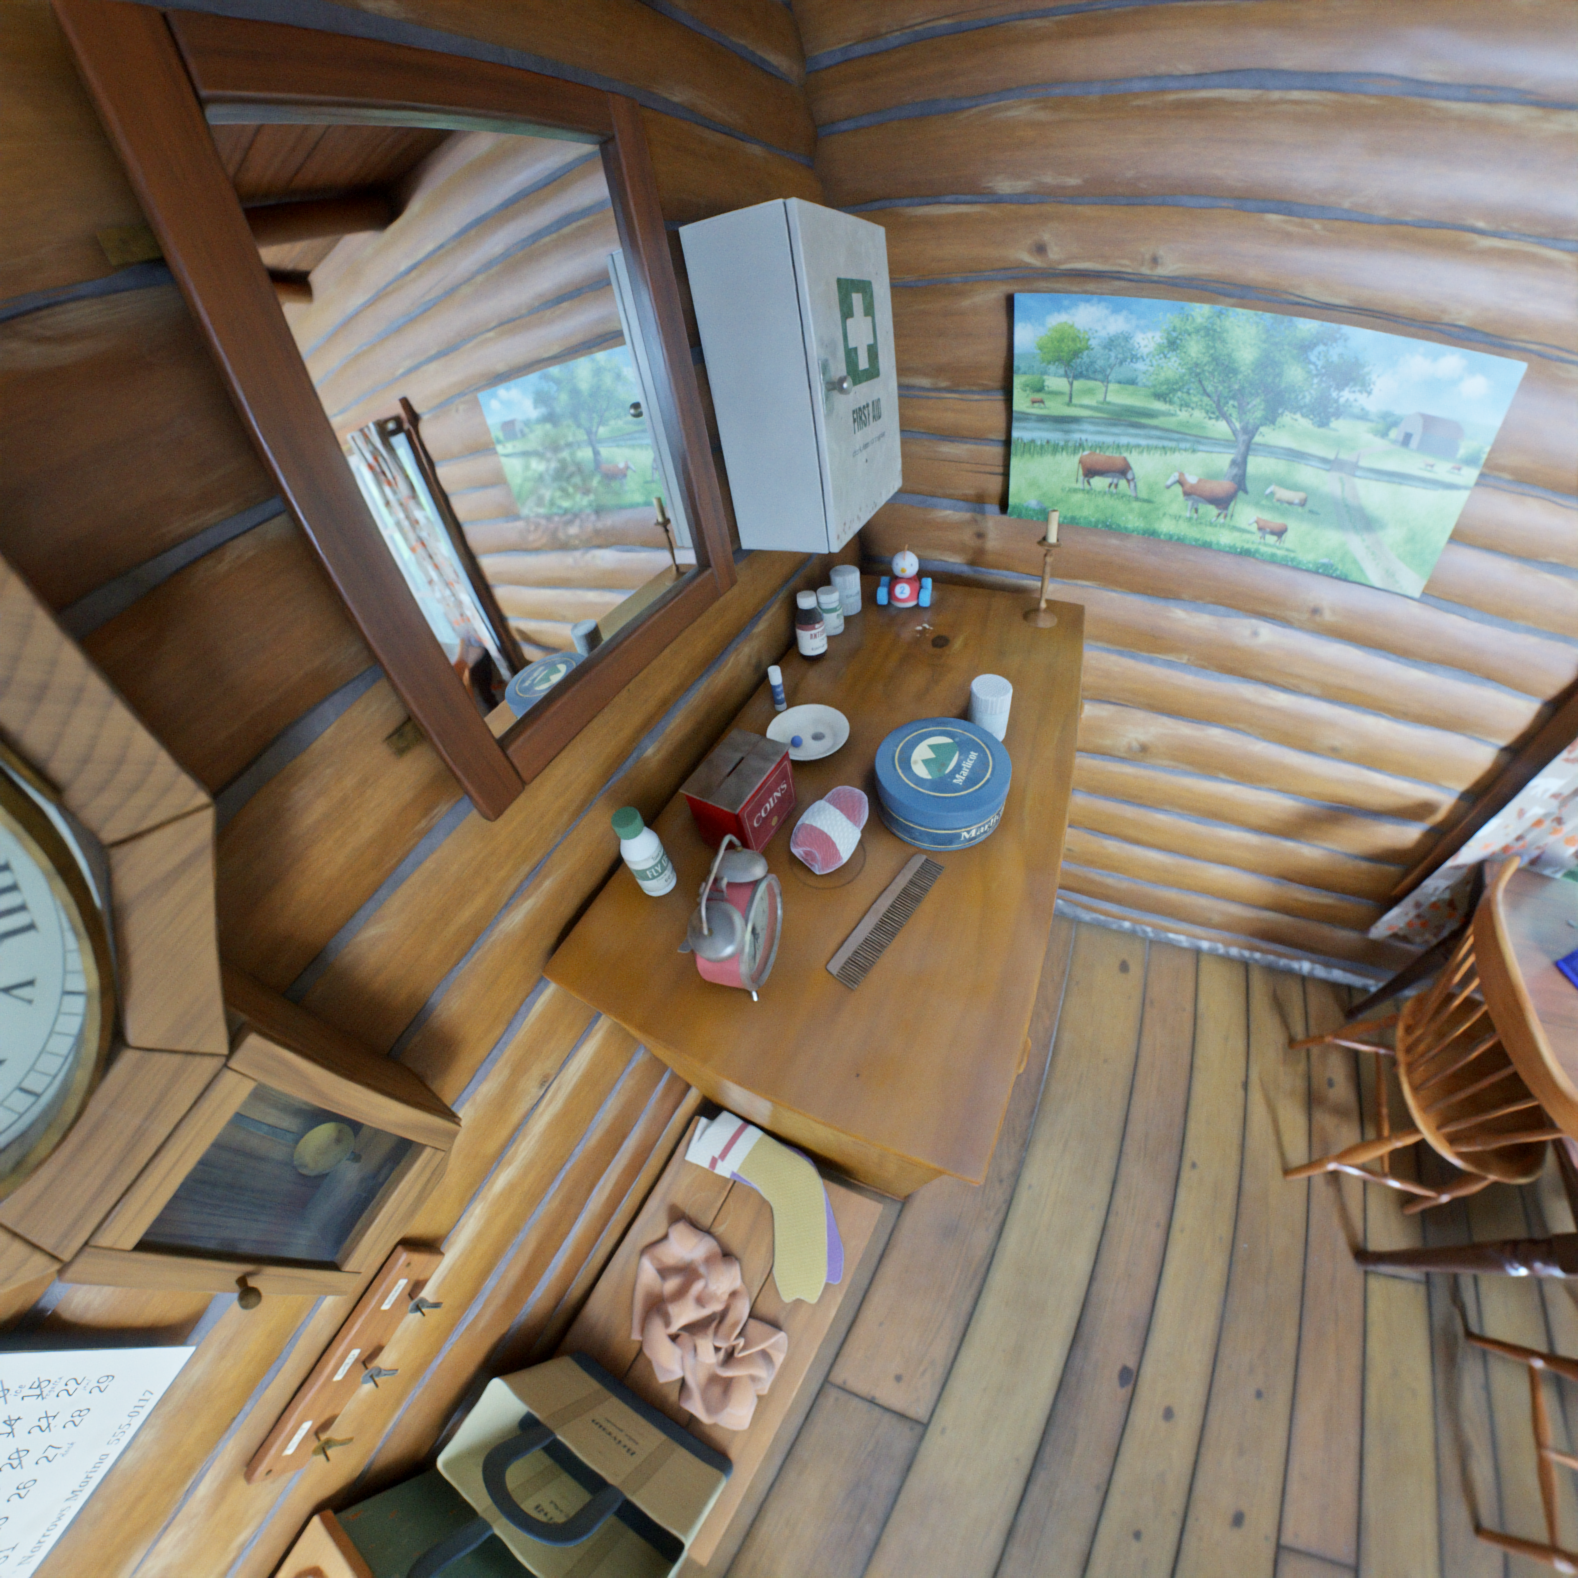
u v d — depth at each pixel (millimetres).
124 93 79
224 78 103
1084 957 1475
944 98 470
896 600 897
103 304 123
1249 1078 1086
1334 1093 972
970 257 627
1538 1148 460
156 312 143
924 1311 893
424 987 401
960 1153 338
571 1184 642
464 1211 465
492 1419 440
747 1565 523
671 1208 813
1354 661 712
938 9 379
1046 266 592
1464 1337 472
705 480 552
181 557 198
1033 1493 559
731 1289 693
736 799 517
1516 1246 376
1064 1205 1005
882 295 590
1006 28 371
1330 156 311
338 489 243
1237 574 751
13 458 111
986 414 795
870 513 713
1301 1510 391
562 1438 391
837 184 615
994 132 479
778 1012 447
